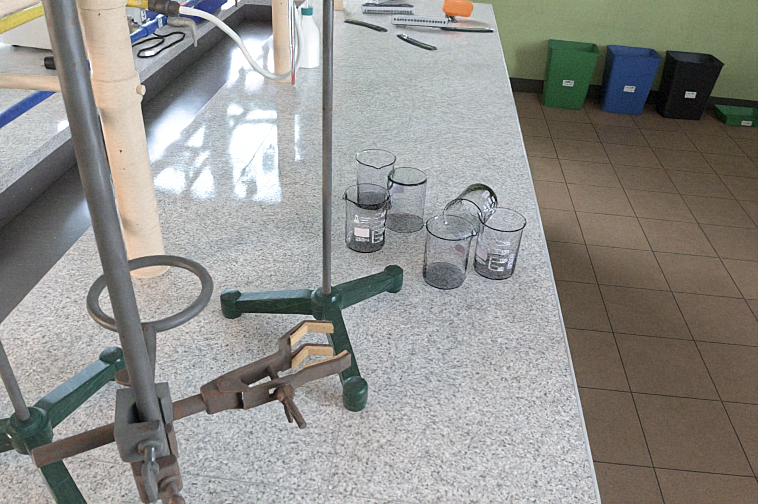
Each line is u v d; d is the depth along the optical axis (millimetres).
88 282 955
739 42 4075
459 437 739
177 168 1287
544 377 828
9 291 1084
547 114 4089
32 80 832
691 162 3569
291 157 1353
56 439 707
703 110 4100
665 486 1720
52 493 601
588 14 4098
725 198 3210
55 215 1302
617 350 2190
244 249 1050
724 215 3055
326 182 750
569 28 4162
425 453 717
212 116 1527
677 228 2925
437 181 1289
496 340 886
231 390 404
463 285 992
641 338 2249
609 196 3163
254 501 655
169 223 1107
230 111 1559
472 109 1644
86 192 265
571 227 2886
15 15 1014
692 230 2916
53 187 1402
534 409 780
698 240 2842
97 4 744
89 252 1022
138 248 947
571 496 676
